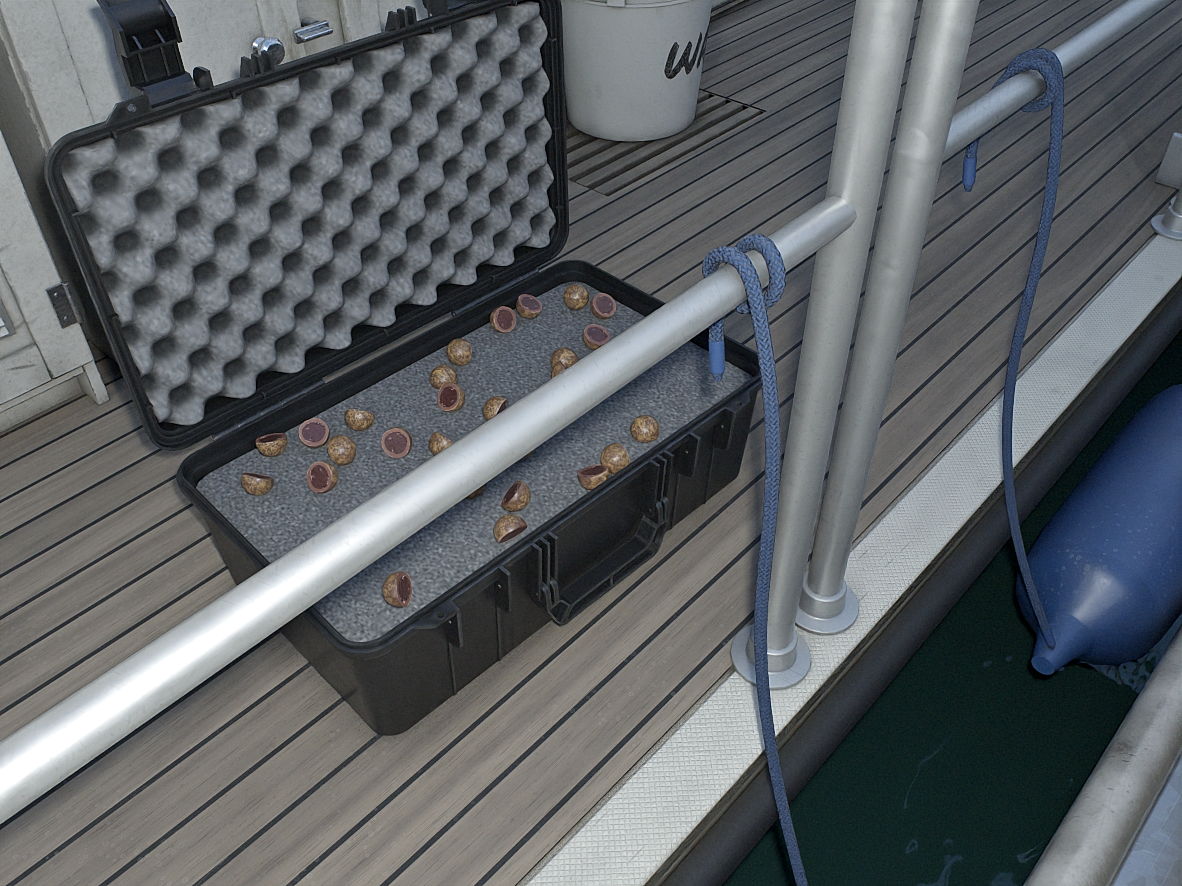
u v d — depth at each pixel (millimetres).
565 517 841
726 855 813
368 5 1227
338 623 782
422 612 762
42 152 1046
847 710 912
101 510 1059
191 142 787
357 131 878
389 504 410
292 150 847
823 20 2122
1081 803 898
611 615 947
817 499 764
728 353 1021
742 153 1661
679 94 1662
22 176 1136
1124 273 1378
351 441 907
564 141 1062
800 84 1871
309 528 858
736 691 883
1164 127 1720
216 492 892
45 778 330
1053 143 765
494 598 836
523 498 855
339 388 983
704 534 1023
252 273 884
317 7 1198
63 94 1012
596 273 1123
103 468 1107
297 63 807
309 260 918
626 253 1430
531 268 1117
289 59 1181
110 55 1035
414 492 416
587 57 1614
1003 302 1328
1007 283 1362
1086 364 1227
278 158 855
